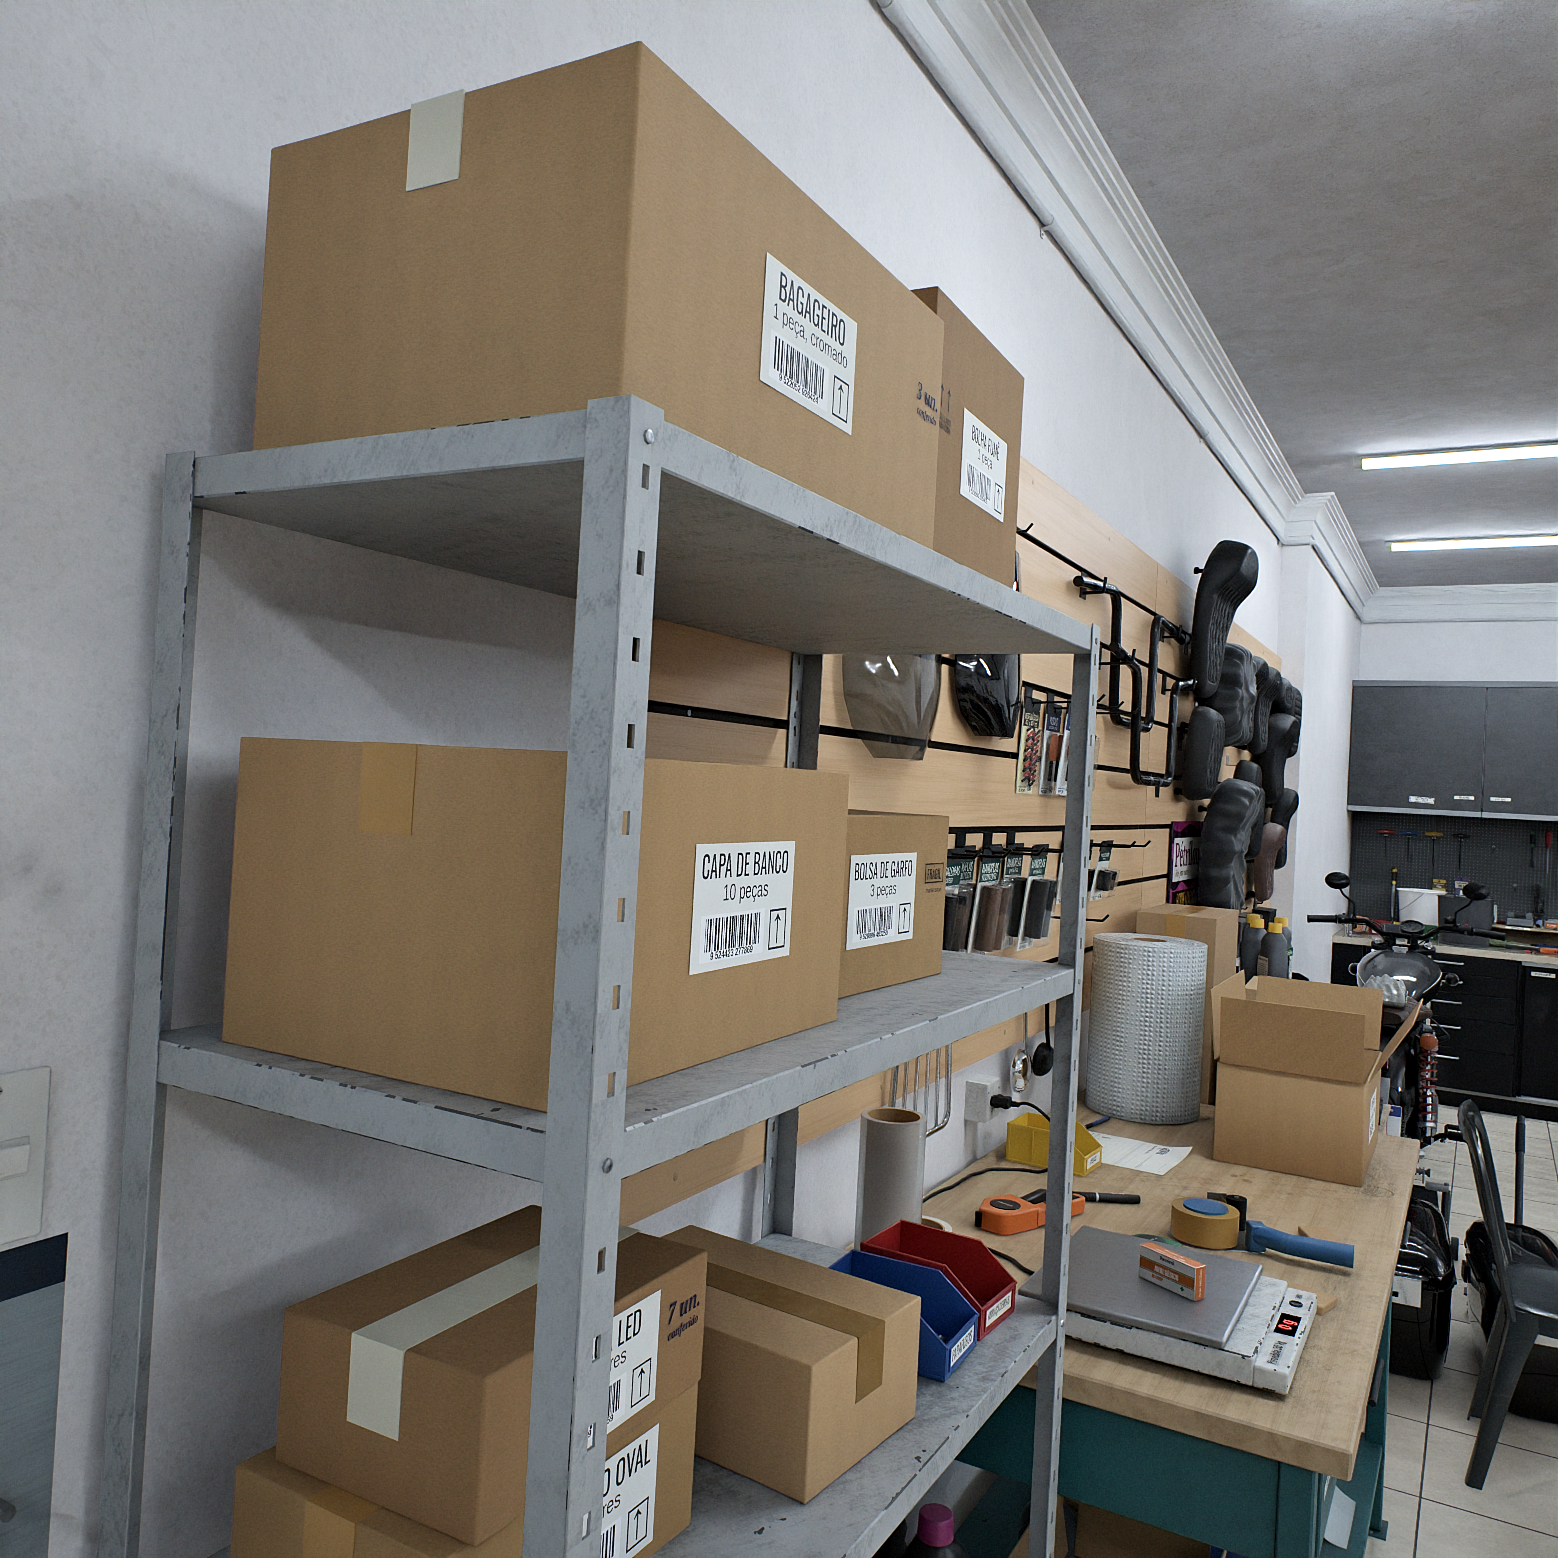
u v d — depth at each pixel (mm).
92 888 907
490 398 817
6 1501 795
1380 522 6089
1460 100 2475
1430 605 7771
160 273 934
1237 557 3739
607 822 706
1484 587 7564
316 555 1067
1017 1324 1488
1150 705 3439
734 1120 843
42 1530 893
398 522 951
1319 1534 1508
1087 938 3099
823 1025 1085
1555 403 4228
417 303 852
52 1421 896
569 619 1361
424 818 817
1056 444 2810
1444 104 2492
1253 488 4992
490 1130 742
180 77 942
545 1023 763
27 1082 865
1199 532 4173
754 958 972
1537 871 7422
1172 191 2906
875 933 1282
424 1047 809
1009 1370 1374
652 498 730
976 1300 1542
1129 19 2275
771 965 999
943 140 2192
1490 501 5574
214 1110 1002
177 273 946
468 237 831
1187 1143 2684
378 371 868
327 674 1082
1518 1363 2952
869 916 1269
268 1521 875
